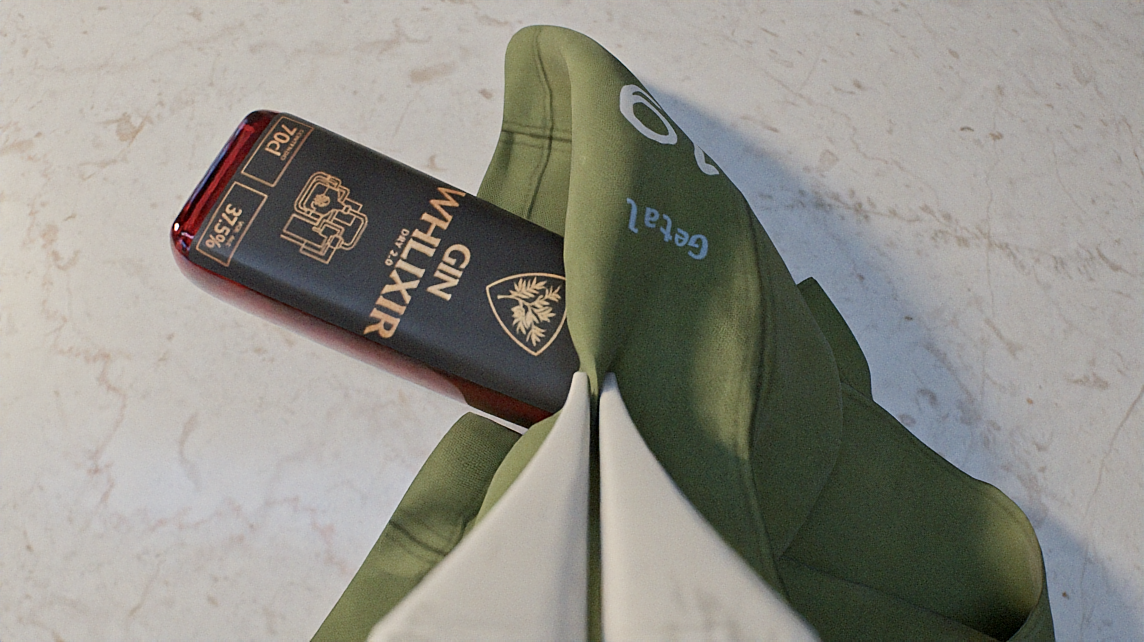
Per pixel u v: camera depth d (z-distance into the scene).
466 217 0.160
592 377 0.128
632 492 0.086
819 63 0.243
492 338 0.152
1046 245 0.223
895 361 0.200
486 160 0.213
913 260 0.214
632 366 0.141
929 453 0.183
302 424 0.177
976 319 0.208
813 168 0.224
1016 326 0.209
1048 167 0.237
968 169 0.232
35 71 0.213
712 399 0.138
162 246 0.192
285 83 0.218
